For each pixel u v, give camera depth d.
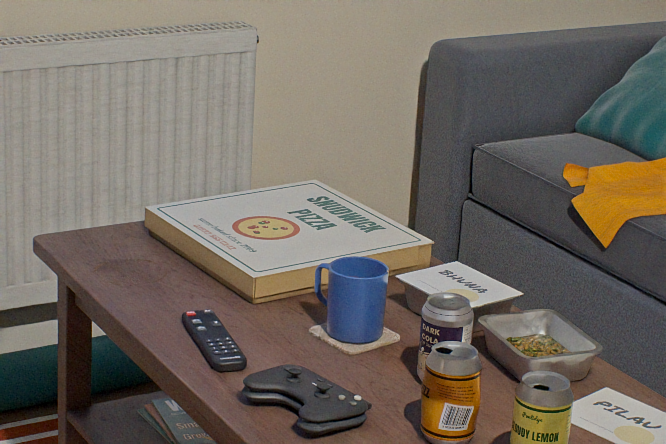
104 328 2.316
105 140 2.866
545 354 2.048
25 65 2.737
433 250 3.253
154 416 2.455
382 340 2.110
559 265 2.907
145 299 2.209
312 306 2.219
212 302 2.212
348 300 2.071
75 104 2.815
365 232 2.389
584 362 2.018
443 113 3.156
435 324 1.950
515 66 3.126
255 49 2.963
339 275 2.066
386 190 3.354
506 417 1.924
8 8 2.789
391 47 3.238
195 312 2.138
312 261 2.262
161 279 2.282
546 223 2.925
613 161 3.024
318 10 3.119
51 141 2.811
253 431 1.852
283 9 3.078
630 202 2.783
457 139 3.134
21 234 2.841
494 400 1.967
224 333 2.078
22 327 2.998
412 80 3.293
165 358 2.029
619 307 2.772
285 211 2.459
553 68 3.178
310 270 2.246
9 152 2.782
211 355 2.013
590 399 1.982
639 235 2.706
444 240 3.216
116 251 2.378
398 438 1.856
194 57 2.909
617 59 3.258
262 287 2.206
